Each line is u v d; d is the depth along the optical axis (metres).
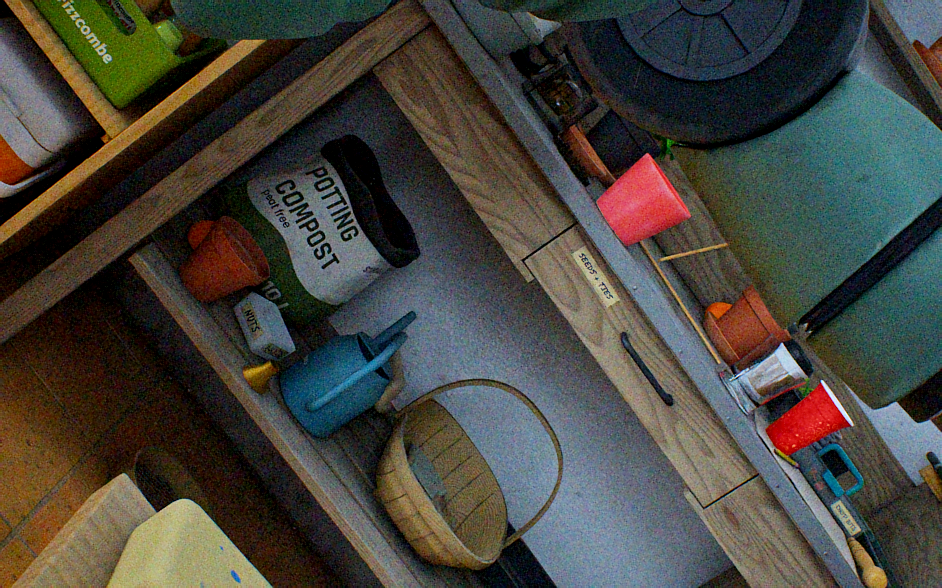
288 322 2.285
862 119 0.439
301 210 2.254
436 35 1.871
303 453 2.057
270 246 2.255
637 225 1.911
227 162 1.925
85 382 2.293
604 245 1.878
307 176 2.258
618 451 2.584
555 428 2.580
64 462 2.094
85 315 2.435
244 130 1.912
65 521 2.003
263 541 2.505
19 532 1.893
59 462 2.082
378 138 2.475
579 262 1.929
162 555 0.546
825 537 1.954
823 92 0.444
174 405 2.525
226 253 2.009
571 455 2.591
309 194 2.255
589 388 2.557
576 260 1.929
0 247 2.006
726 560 2.620
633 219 1.907
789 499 1.945
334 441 2.193
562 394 2.563
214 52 2.115
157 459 2.270
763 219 0.452
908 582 2.258
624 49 0.451
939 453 2.535
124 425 2.320
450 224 2.505
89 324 2.427
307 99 1.894
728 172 0.455
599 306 1.943
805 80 0.437
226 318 2.112
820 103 0.440
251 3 0.077
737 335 2.208
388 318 2.555
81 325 2.400
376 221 2.235
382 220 2.301
